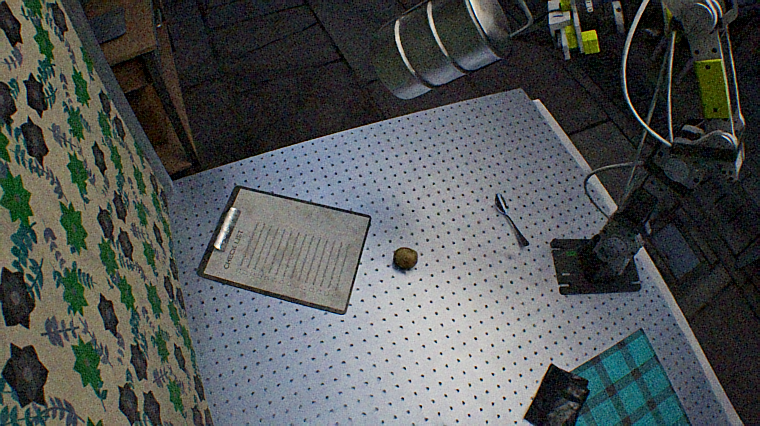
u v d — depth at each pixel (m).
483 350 0.784
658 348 0.796
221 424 0.687
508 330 0.806
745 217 1.886
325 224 0.898
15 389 0.232
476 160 1.013
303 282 0.830
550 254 0.896
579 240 0.905
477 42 0.562
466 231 0.914
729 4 0.401
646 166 0.610
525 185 0.985
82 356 0.346
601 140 2.070
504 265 0.877
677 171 0.559
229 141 1.921
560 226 0.933
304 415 0.707
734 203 1.929
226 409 0.701
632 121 2.171
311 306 0.808
